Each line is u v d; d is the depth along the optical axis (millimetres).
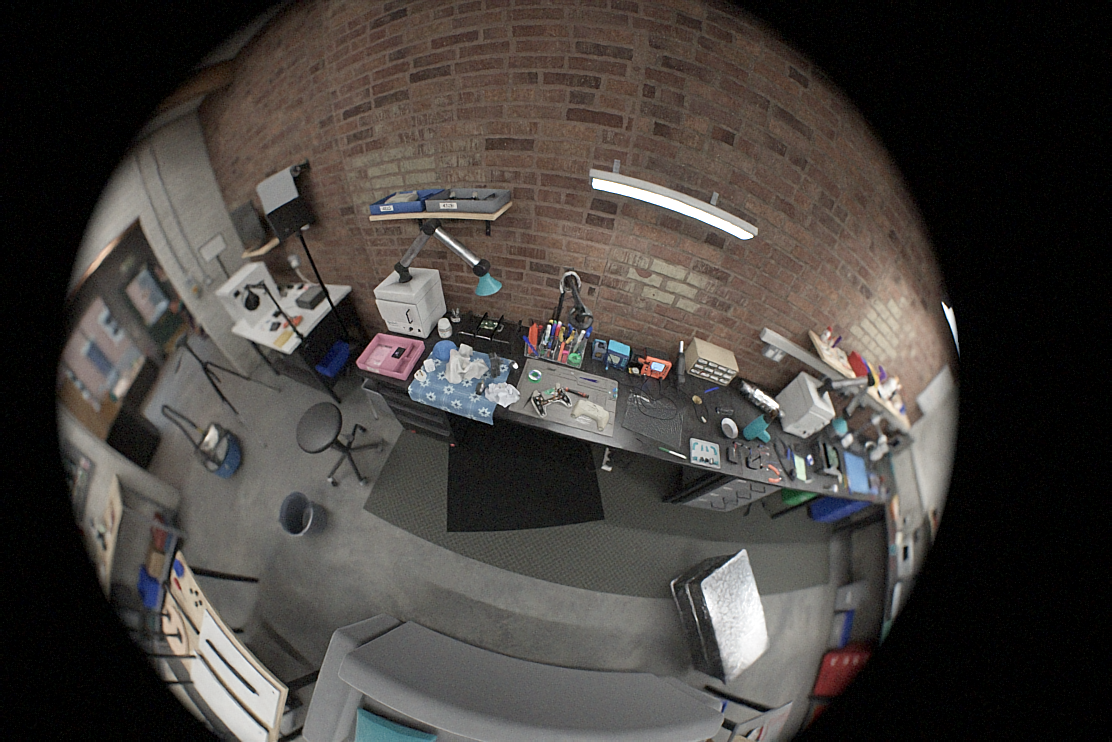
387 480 1646
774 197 508
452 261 1360
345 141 820
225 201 1138
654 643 982
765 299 856
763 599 961
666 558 1315
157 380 2197
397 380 1208
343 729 349
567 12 240
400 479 1656
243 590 971
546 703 526
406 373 1193
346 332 1597
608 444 1023
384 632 823
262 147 770
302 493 1330
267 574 1114
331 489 1574
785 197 476
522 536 1462
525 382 1195
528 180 898
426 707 403
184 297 1138
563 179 854
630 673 828
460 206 869
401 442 1816
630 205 847
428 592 1240
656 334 1307
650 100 468
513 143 774
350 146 847
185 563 497
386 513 1514
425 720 368
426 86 588
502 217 1077
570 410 1114
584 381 1202
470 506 1569
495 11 269
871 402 697
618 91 483
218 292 1233
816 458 868
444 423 1461
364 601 1156
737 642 652
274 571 1143
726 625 742
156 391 2039
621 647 1002
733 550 1259
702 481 1154
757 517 1365
